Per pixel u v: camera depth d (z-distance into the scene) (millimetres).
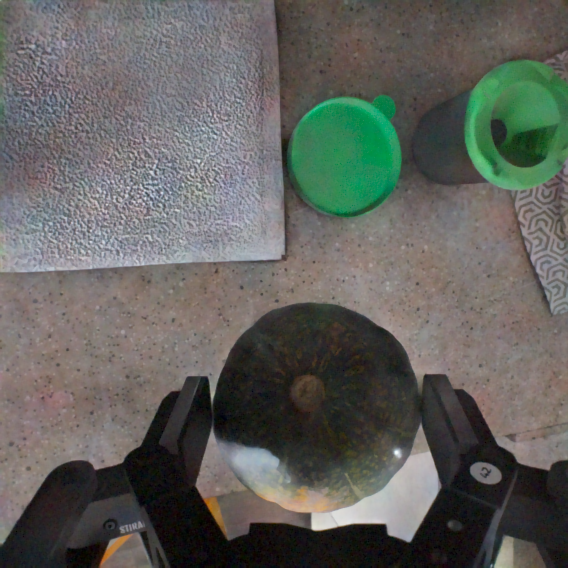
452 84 397
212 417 178
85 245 310
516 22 408
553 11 417
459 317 425
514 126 346
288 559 102
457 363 430
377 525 111
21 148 296
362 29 370
